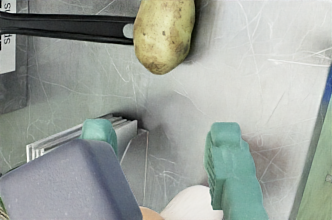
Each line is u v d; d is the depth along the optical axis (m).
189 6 0.391
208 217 0.420
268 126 0.410
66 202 0.099
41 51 0.561
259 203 0.212
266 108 0.407
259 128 0.416
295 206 0.427
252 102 0.414
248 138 0.425
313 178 0.515
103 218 0.098
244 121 0.423
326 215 0.822
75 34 0.437
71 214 0.099
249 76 0.409
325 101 0.387
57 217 0.099
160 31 0.395
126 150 0.467
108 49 0.497
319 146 0.484
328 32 0.359
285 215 0.423
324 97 0.379
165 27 0.392
